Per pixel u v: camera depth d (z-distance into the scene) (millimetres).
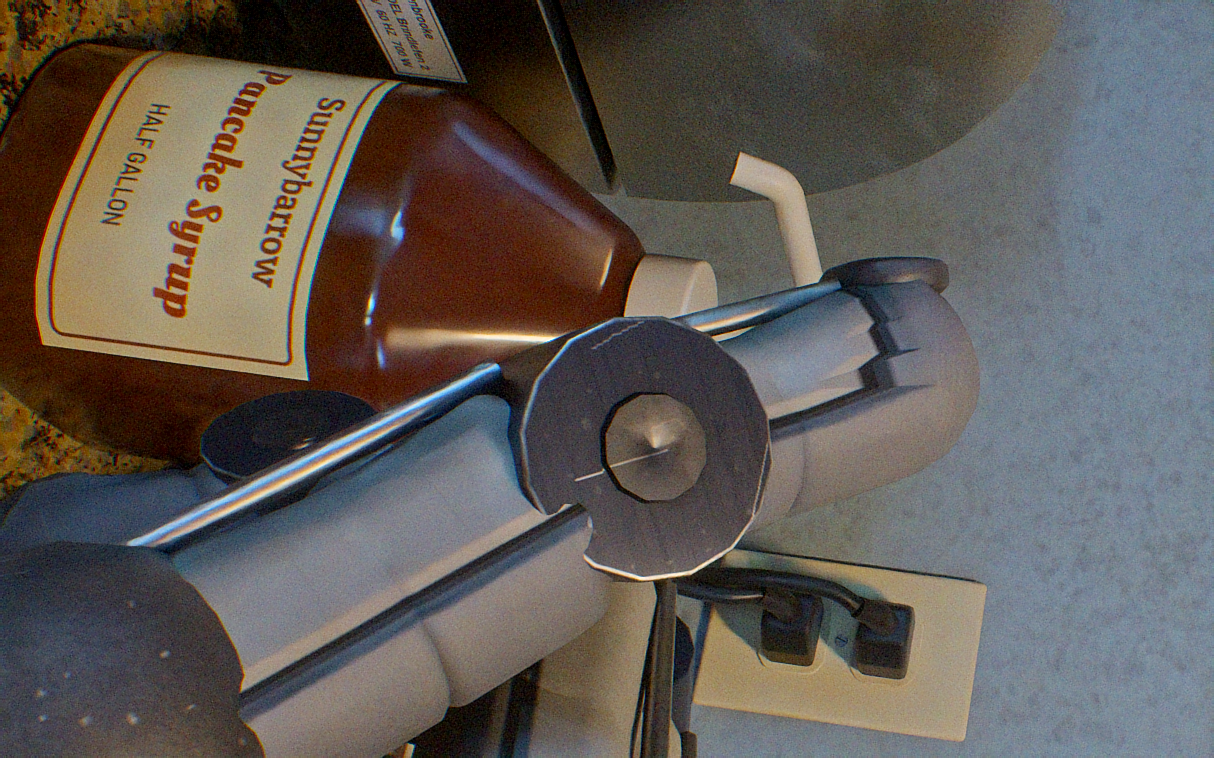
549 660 103
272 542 84
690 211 711
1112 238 710
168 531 84
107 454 549
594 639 107
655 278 497
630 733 106
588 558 90
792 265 458
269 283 452
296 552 84
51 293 455
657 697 109
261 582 82
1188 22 760
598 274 490
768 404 100
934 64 522
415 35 538
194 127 470
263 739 80
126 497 117
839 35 515
